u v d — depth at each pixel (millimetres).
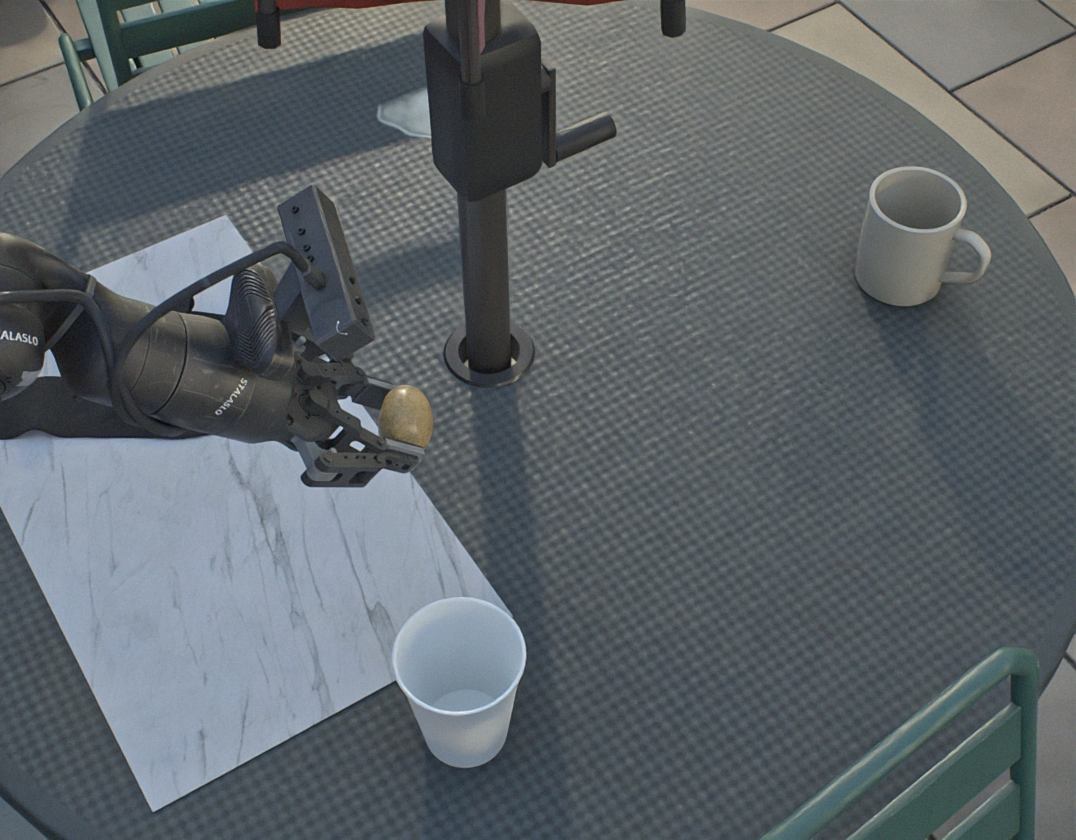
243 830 1067
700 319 1359
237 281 1003
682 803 1077
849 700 1125
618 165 1483
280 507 1235
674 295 1377
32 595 1187
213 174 1480
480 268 1227
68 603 1181
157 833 1066
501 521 1226
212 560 1204
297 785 1087
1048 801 1835
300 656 1150
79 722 1119
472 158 1111
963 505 1232
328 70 1575
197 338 978
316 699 1128
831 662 1145
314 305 945
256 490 1246
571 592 1185
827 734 1108
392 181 1472
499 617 1050
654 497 1240
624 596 1182
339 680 1137
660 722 1115
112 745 1108
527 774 1091
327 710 1122
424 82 1562
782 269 1396
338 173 1480
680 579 1191
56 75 2686
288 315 978
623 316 1362
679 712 1120
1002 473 1252
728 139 1505
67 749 1106
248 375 996
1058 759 1868
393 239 1424
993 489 1242
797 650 1151
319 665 1145
